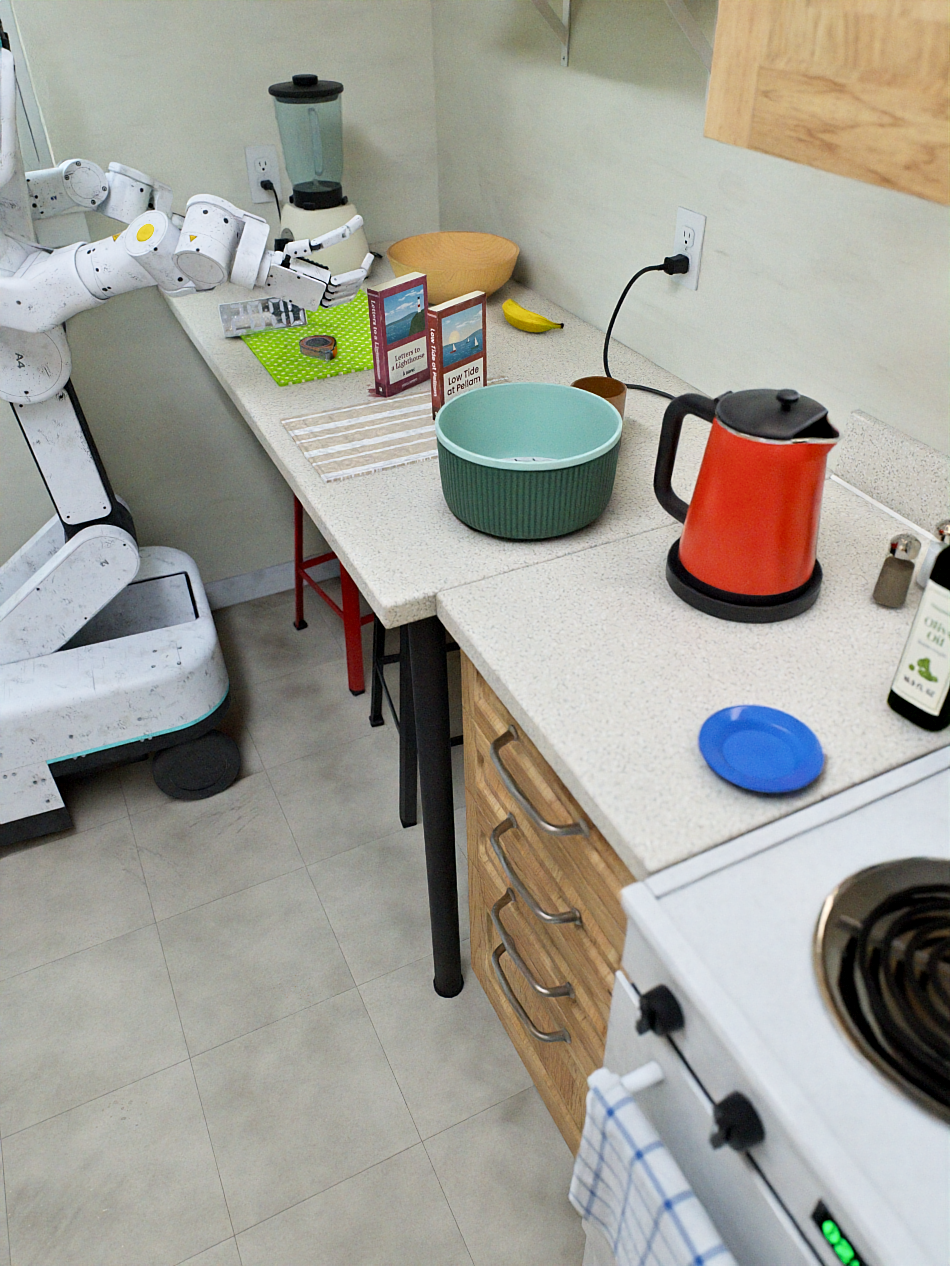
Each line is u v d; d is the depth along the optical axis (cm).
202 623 196.7
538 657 102.2
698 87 138.0
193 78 192.9
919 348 116.2
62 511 178.1
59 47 180.5
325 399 155.9
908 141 73.6
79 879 191.9
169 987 172.5
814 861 80.4
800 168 125.1
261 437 149.1
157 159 198.1
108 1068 160.6
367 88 208.4
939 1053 66.9
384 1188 145.0
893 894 75.7
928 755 89.6
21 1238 140.3
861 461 127.1
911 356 117.6
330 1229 140.7
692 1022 74.8
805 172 124.5
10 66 121.4
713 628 105.8
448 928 157.6
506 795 120.5
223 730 225.9
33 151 193.8
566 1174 146.3
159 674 184.5
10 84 121.4
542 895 117.2
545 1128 151.8
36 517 229.1
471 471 115.0
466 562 117.0
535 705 96.1
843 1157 61.1
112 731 186.8
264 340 176.2
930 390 116.4
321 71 202.5
